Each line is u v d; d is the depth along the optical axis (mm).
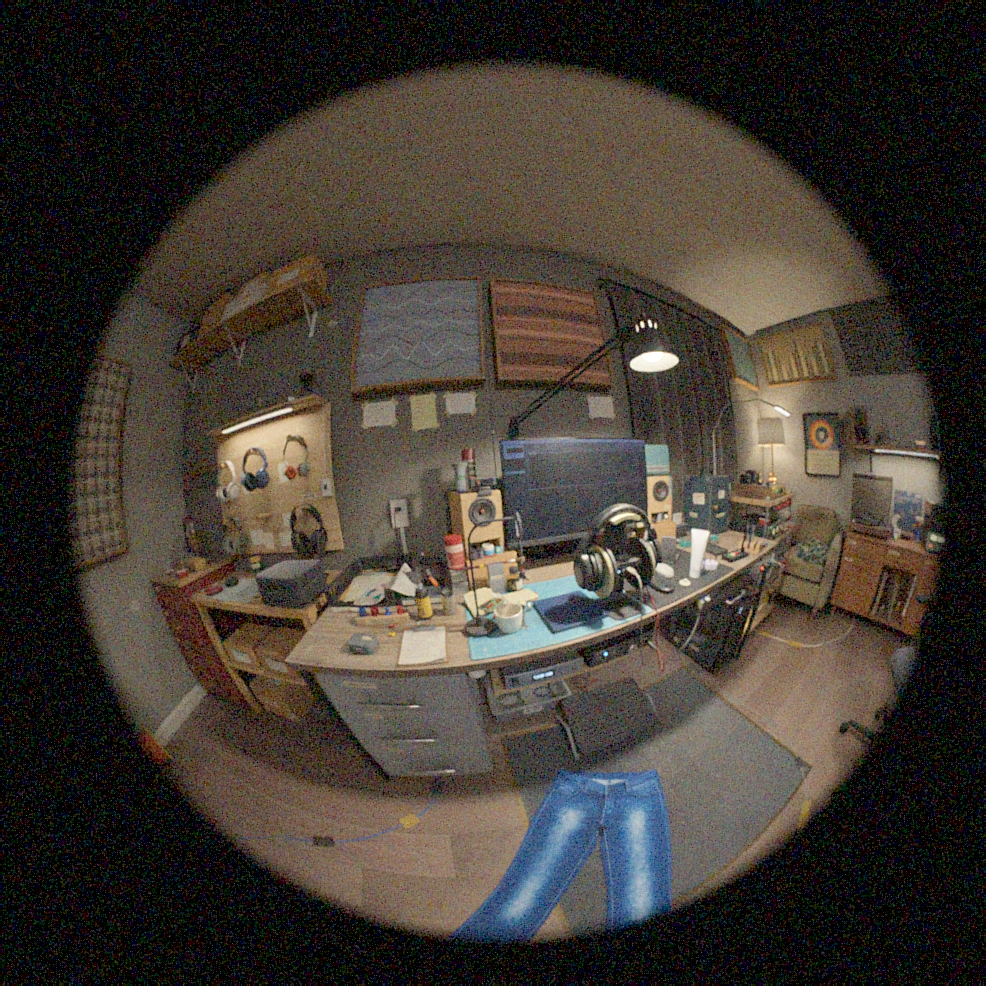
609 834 245
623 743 643
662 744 569
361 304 781
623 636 557
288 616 565
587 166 337
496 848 247
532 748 707
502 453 804
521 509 829
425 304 852
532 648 480
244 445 759
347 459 931
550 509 850
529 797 467
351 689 443
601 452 875
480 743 541
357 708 453
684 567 739
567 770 571
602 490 886
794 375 983
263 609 539
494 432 1050
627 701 800
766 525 827
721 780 265
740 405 1413
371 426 937
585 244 886
